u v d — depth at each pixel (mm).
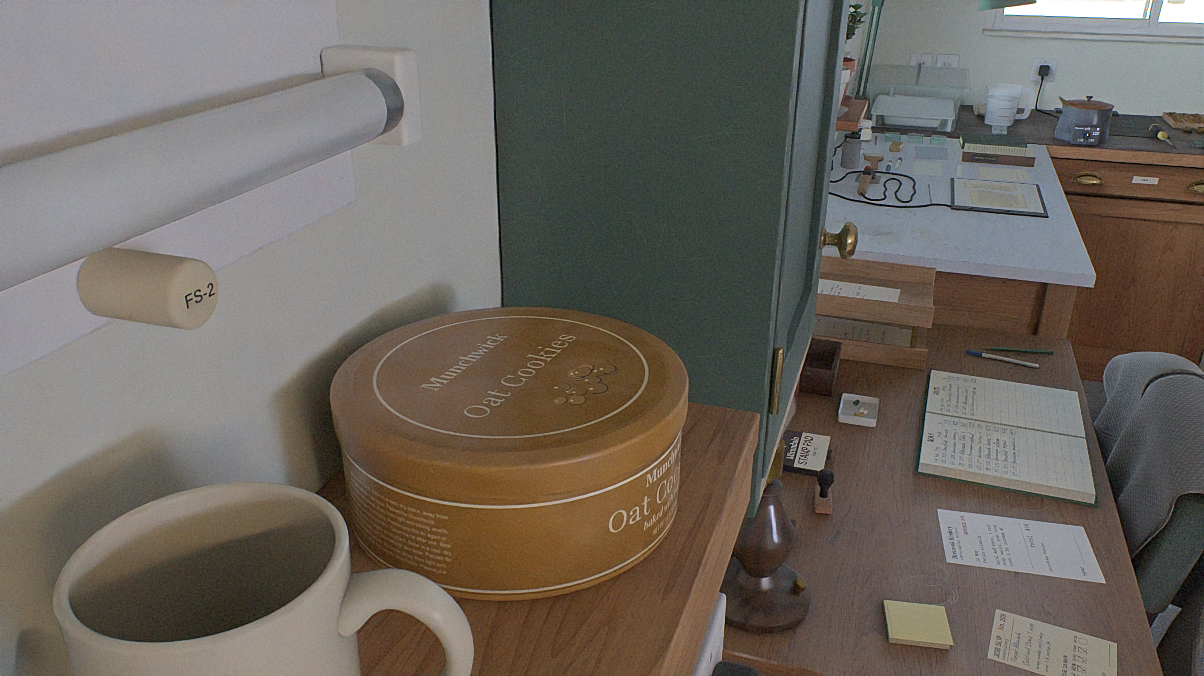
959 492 1590
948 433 1729
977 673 1218
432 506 391
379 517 412
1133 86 3693
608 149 614
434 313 588
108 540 295
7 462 313
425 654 381
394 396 424
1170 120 3557
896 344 2106
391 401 420
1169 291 3370
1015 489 1595
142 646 248
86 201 232
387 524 409
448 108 569
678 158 602
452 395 426
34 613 332
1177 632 1555
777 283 625
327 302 475
